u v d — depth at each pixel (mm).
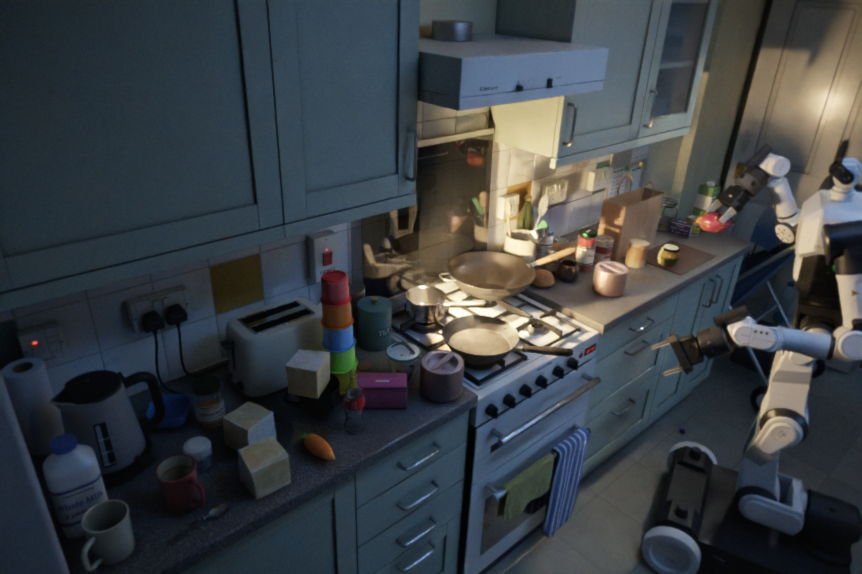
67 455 1168
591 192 2832
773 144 3386
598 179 2767
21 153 1024
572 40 1865
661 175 3248
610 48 2022
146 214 1199
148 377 1393
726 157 3732
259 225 1369
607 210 2507
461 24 1745
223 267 1694
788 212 2202
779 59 3238
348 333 1613
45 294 1121
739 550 2162
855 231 1572
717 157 3500
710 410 3147
